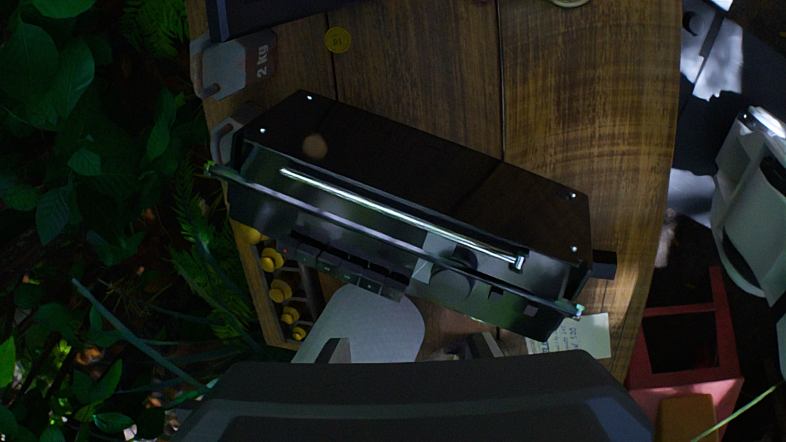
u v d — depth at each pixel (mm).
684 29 824
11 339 649
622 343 536
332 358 161
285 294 600
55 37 931
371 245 407
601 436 85
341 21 463
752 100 864
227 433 95
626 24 384
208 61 460
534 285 379
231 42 443
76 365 2314
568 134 449
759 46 805
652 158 431
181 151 1309
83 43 860
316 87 504
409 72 468
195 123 1304
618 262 491
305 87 507
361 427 98
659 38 379
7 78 682
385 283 404
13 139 983
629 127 426
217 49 451
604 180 457
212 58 457
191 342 1413
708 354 1377
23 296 1019
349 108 489
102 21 1480
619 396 100
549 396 101
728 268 585
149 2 1238
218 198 1571
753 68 832
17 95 745
